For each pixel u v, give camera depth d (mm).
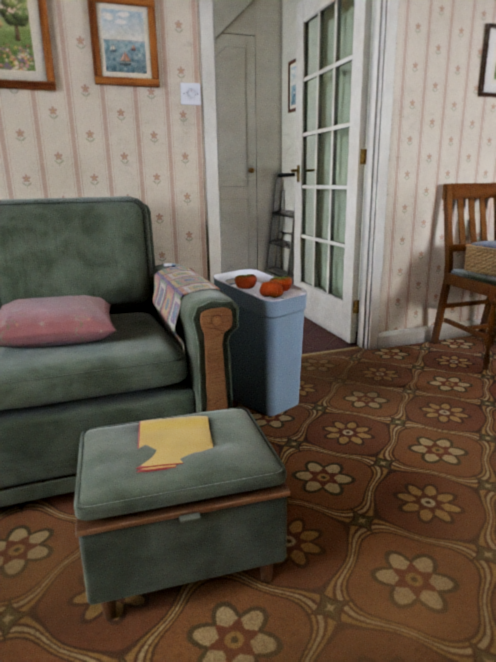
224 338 1489
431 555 1259
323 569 1220
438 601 1122
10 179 1966
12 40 1842
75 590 1169
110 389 1421
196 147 2180
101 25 1922
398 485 1550
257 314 1903
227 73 3611
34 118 1939
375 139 2496
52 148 1988
